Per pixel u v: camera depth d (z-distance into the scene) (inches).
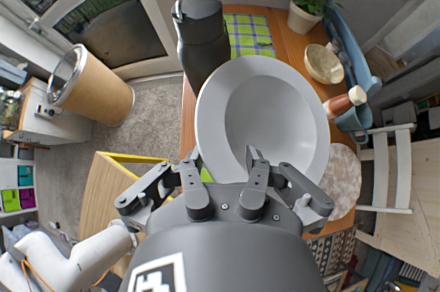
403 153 12.93
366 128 9.72
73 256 6.37
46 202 43.67
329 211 2.63
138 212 3.06
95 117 33.83
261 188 3.17
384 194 15.98
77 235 41.97
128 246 13.18
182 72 45.08
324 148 7.12
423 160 13.31
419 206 12.93
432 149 10.17
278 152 7.68
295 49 14.38
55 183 44.16
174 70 44.30
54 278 3.39
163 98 44.74
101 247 9.51
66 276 4.31
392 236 20.69
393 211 13.33
